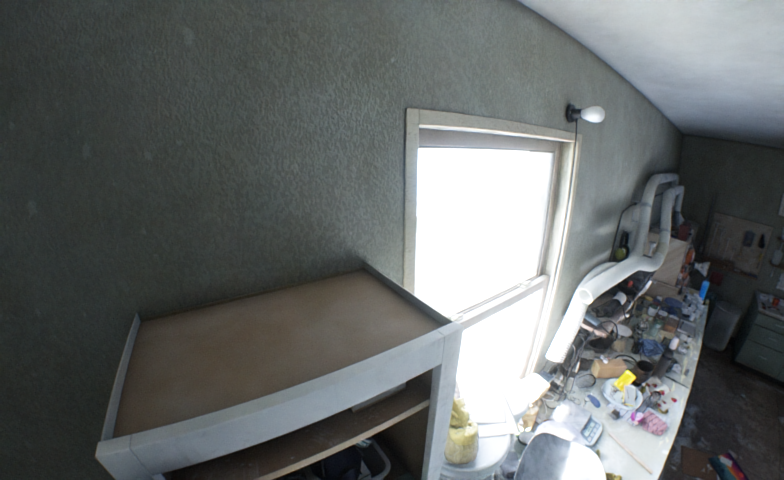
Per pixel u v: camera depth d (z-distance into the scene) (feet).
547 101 2.828
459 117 2.182
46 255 0.950
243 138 1.416
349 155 1.790
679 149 9.698
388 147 1.928
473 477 2.148
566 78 2.955
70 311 1.065
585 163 3.723
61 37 0.749
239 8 1.184
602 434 3.827
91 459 1.193
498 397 2.888
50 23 0.693
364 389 1.074
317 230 1.808
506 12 2.178
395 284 1.752
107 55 0.910
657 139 6.439
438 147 2.483
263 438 0.869
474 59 2.125
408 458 2.030
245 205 1.520
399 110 1.893
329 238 1.870
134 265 1.242
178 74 1.135
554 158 3.626
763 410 5.319
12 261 0.838
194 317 1.400
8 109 0.690
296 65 1.450
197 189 1.351
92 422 1.191
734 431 5.136
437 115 2.061
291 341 1.280
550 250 4.093
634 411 3.924
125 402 0.803
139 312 1.300
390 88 1.809
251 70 1.330
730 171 8.285
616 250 5.762
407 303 1.626
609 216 4.936
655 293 7.748
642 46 2.618
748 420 5.253
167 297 1.380
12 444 0.845
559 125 3.076
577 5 2.084
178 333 1.253
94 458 1.206
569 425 3.530
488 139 2.778
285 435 1.220
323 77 1.555
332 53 1.536
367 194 1.939
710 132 7.572
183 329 1.289
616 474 3.099
